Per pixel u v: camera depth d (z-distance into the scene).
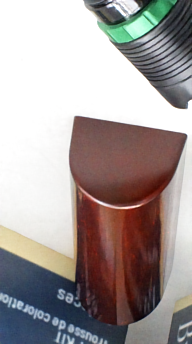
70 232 0.467
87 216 0.385
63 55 0.364
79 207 0.387
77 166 0.379
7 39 0.364
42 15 0.349
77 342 0.466
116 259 0.402
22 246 0.476
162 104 0.374
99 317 0.450
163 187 0.373
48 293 0.471
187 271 0.472
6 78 0.383
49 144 0.413
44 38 0.359
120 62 0.360
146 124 0.386
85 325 0.473
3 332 0.449
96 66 0.365
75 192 0.383
